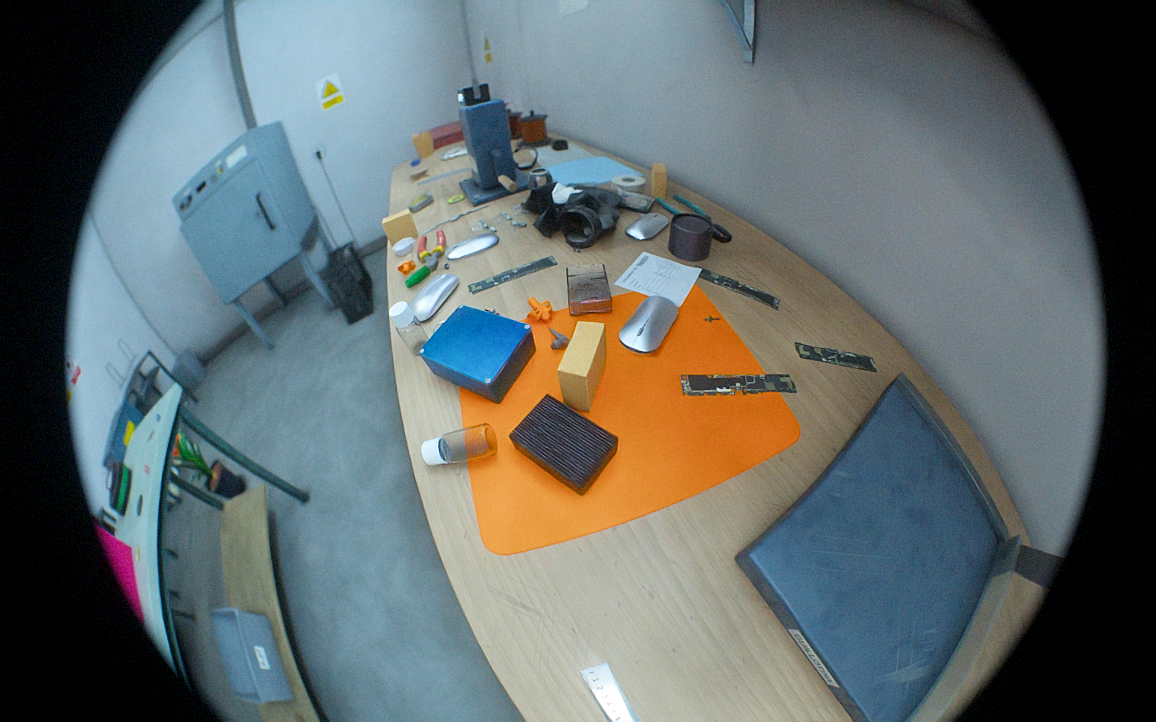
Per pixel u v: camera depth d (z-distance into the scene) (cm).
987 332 21.2
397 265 60.2
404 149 201.1
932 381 33.2
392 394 145.8
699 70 50.2
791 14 24.7
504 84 144.9
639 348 40.1
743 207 62.8
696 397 36.4
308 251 205.4
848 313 44.1
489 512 29.2
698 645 19.5
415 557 96.0
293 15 60.3
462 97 58.1
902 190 28.6
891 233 34.0
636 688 17.2
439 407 37.6
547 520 28.6
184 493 87.2
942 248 25.8
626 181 76.5
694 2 37.3
